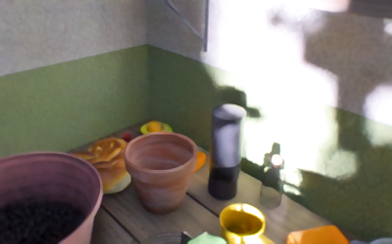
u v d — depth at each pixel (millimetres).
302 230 522
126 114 834
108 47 727
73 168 530
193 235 530
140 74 818
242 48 593
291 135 579
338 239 494
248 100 624
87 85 725
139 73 815
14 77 611
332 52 477
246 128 652
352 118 489
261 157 649
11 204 539
